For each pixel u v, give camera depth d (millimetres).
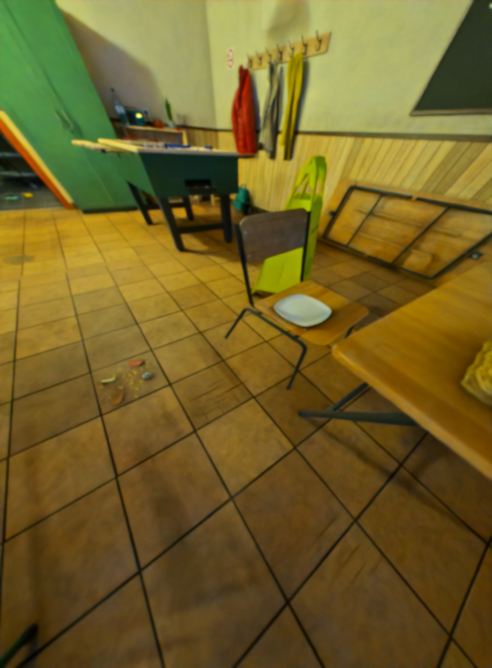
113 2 1764
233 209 3240
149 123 2472
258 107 2186
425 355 282
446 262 1589
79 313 1212
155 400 843
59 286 1404
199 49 2209
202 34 2139
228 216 1890
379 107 1456
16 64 1594
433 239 1590
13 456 672
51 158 2077
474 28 1018
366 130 1586
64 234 2088
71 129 1987
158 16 1926
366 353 278
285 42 1673
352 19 1322
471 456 195
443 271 1613
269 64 1755
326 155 1922
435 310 365
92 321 1167
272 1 1589
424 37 1152
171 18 1970
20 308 1213
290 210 600
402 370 260
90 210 2620
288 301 760
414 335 312
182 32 2066
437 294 408
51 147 2019
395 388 240
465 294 415
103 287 1425
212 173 1442
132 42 1968
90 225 2327
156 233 2260
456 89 1157
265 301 762
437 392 239
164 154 1218
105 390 862
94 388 867
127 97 2226
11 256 1680
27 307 1223
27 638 425
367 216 1826
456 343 304
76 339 1062
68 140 2038
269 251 651
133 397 847
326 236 2305
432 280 1695
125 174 1704
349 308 760
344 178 1896
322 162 767
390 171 1613
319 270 1815
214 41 2153
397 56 1265
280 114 2025
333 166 1928
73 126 1978
